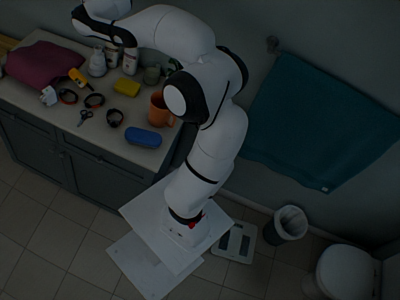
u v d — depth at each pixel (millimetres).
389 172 1406
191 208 795
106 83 1282
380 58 972
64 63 1194
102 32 652
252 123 1341
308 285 1768
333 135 1231
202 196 789
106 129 1152
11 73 1098
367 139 1172
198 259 1794
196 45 564
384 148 1172
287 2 948
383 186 1504
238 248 1895
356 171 1347
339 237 2086
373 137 1156
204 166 720
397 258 1553
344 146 1249
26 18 1352
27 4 1272
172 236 1082
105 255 1655
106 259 1644
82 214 1748
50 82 1147
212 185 774
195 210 943
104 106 1210
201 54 585
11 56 1088
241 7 1024
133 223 1076
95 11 672
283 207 1865
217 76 588
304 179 1520
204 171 733
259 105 1244
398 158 1310
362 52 986
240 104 1412
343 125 1167
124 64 1305
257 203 2056
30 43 1295
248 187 1941
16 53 1104
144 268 1670
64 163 1395
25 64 1091
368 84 1080
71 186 1612
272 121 1292
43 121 1145
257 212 2112
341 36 972
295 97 1151
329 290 1451
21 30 1435
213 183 764
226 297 1713
